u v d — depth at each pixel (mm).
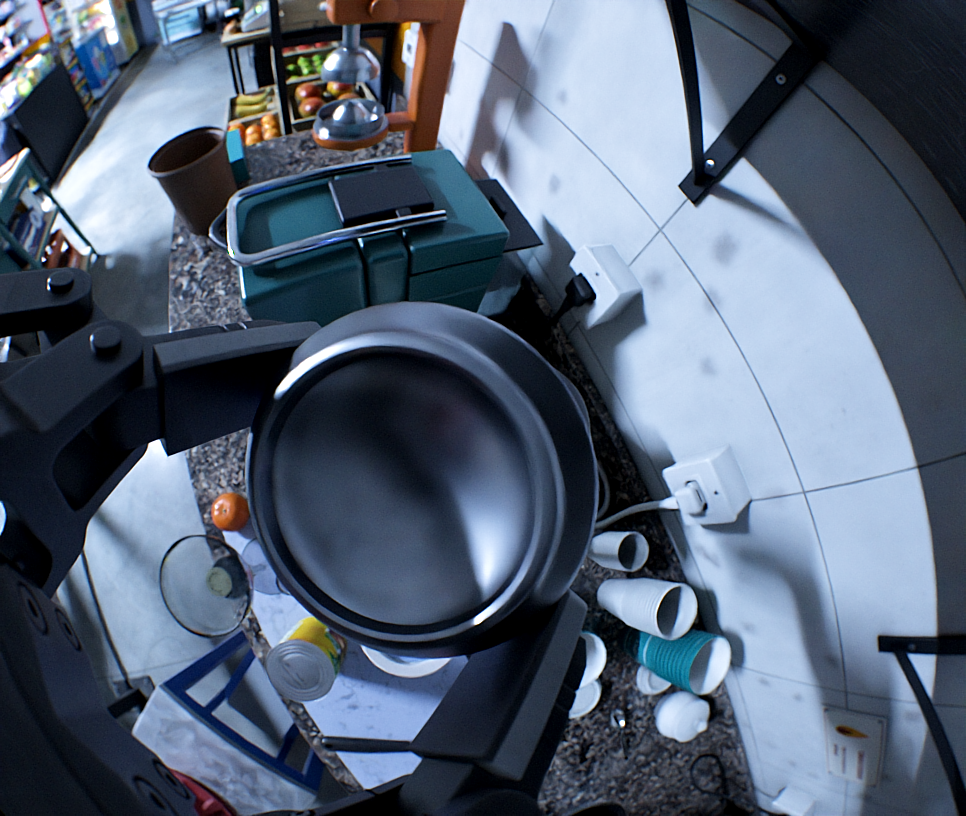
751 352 265
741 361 278
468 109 493
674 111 225
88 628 708
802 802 177
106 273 1220
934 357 114
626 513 438
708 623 405
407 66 603
